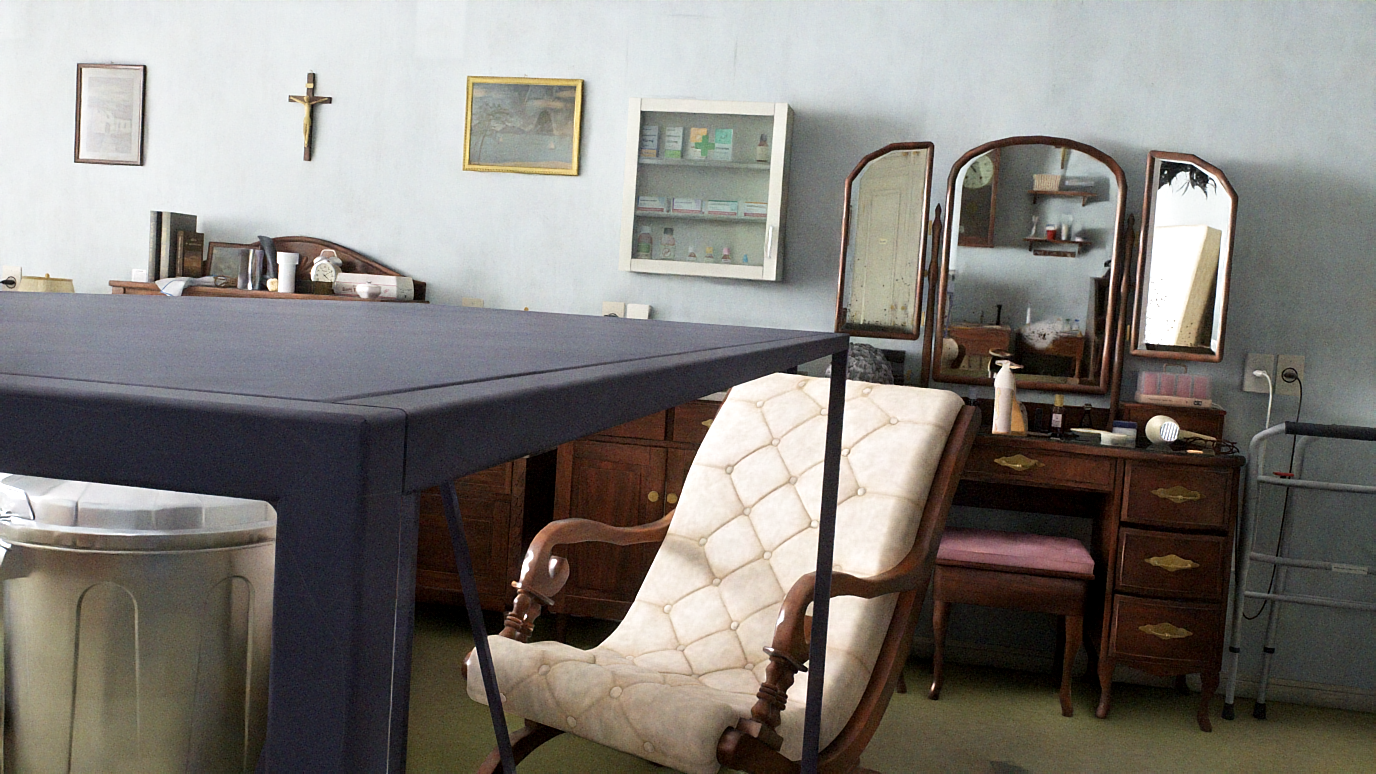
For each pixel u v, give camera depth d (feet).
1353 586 12.171
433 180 13.857
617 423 1.503
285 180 14.213
